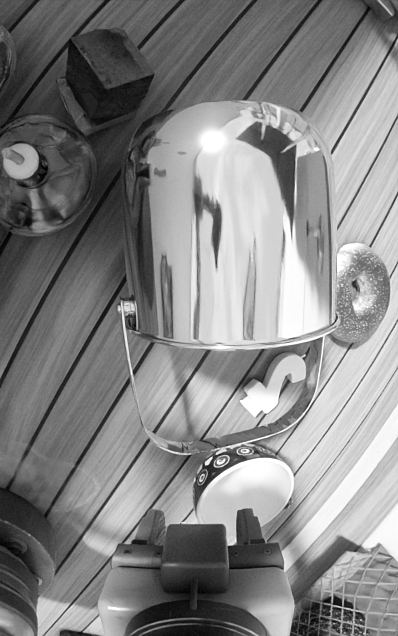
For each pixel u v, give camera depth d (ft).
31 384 0.995
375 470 1.470
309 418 1.320
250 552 0.556
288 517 1.471
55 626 1.317
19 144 0.550
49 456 1.070
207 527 0.547
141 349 1.061
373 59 1.009
